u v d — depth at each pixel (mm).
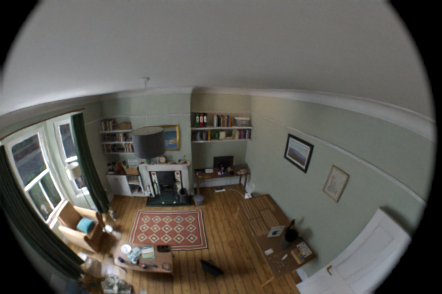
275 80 1142
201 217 2982
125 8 128
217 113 3589
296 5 121
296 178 1980
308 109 1699
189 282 1386
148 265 1331
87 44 200
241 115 3723
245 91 3498
